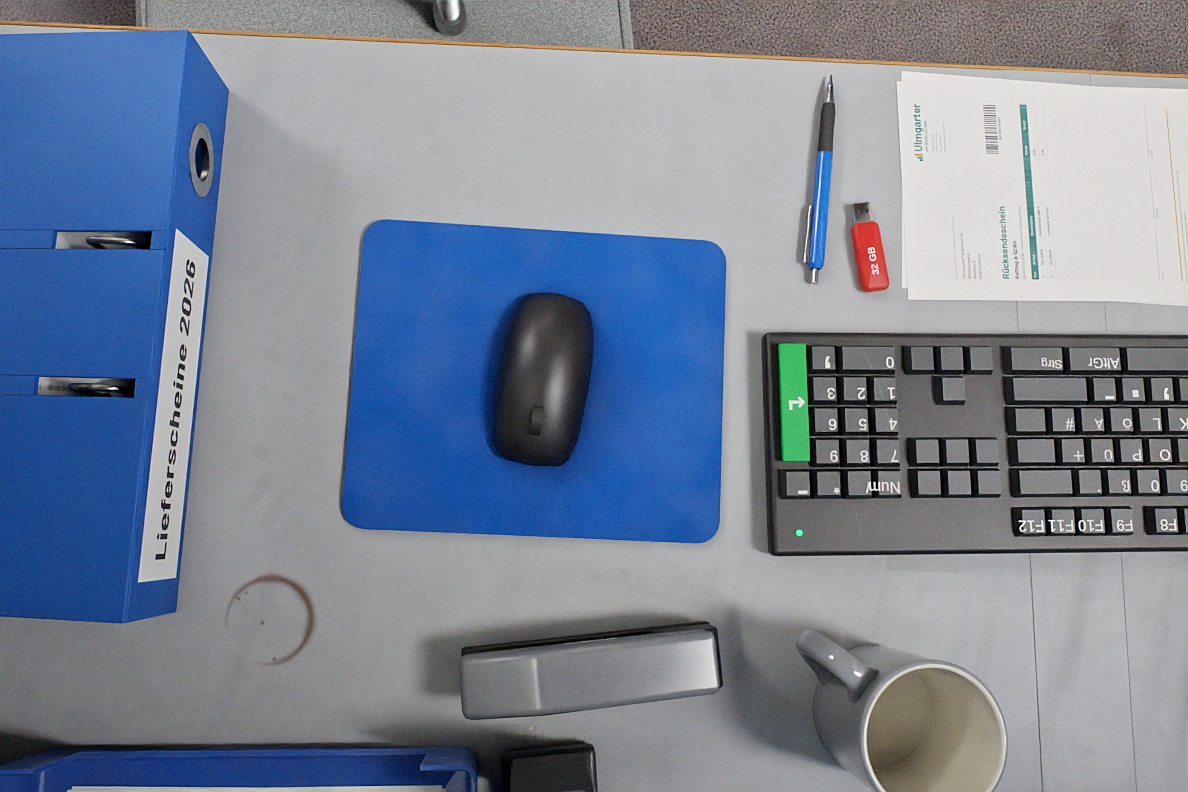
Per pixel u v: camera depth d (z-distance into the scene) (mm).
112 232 594
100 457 525
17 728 571
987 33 1499
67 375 535
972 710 549
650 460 618
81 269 543
